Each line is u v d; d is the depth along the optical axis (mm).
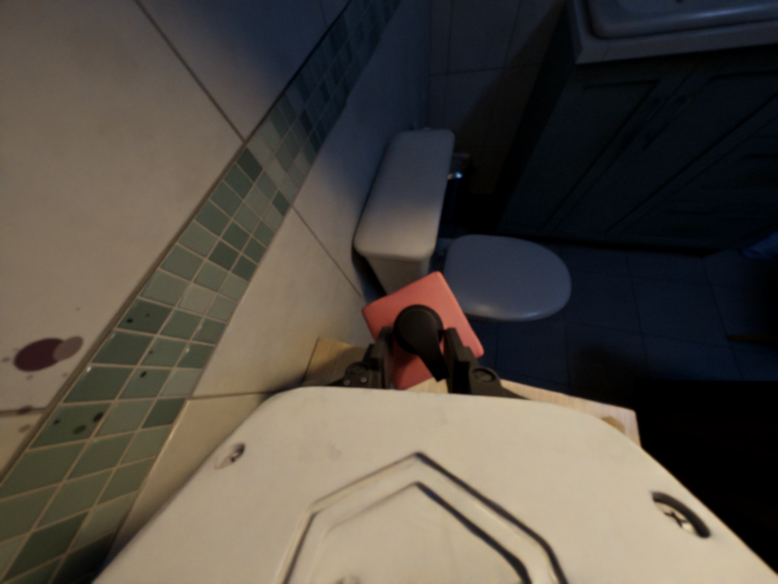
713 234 931
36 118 103
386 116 542
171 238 161
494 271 762
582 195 902
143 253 147
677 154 705
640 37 509
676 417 730
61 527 132
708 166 709
